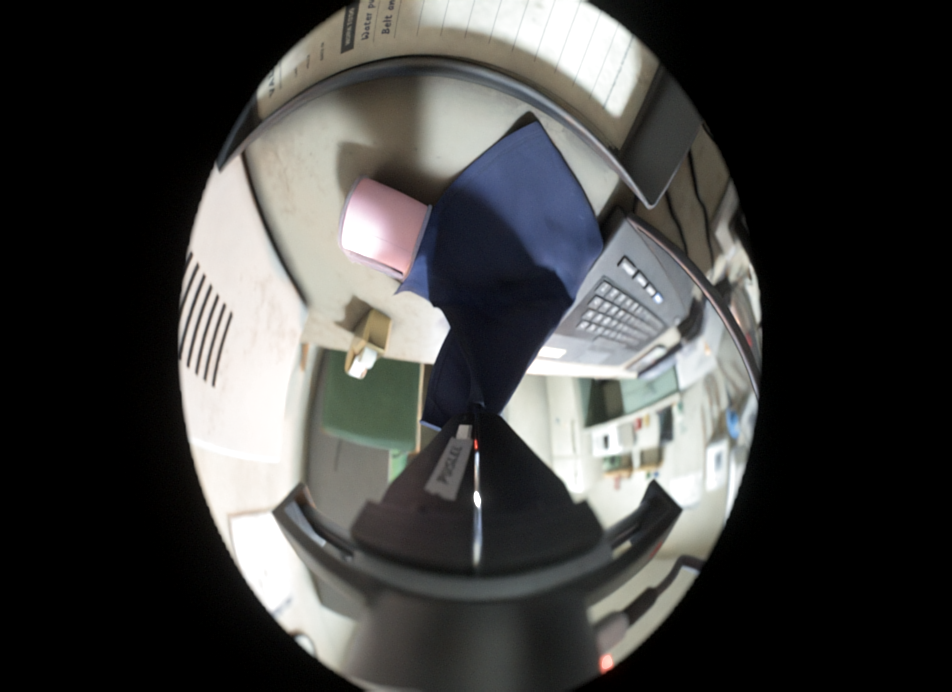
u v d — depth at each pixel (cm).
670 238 9.1
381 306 21.4
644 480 102.3
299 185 7.2
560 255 12.9
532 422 241.3
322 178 7.8
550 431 242.2
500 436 8.4
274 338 11.8
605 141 5.9
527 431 234.6
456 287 18.7
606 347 25.8
